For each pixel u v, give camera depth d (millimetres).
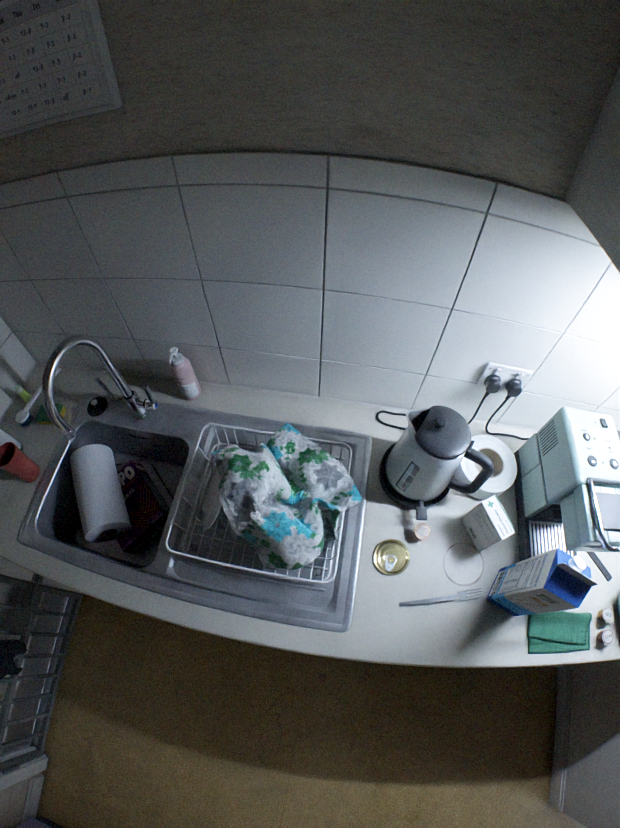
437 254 545
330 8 270
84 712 1107
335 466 730
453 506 801
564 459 621
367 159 432
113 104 368
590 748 869
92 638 1295
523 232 473
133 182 492
